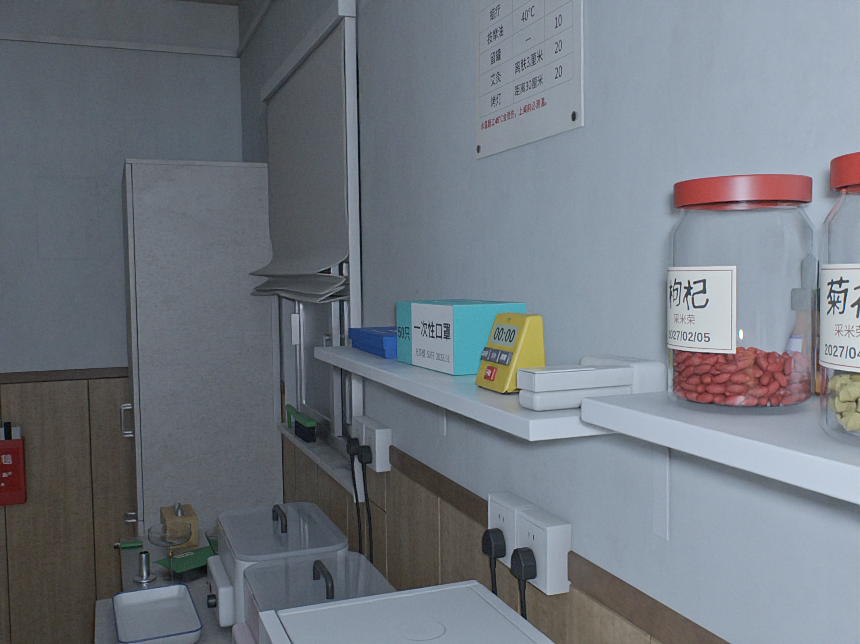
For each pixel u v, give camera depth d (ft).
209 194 8.641
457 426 4.497
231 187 8.716
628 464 3.020
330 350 4.483
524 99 3.631
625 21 2.944
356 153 5.969
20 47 10.035
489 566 4.142
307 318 8.481
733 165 2.466
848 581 2.130
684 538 2.737
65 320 10.359
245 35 10.183
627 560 3.047
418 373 3.405
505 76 3.793
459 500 4.451
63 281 10.329
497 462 4.046
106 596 10.676
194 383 8.680
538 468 3.659
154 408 8.552
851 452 1.399
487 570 4.166
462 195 4.329
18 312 10.168
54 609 10.465
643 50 2.853
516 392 2.832
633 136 2.923
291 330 8.703
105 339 10.534
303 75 7.124
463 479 4.445
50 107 10.183
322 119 6.584
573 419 2.351
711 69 2.540
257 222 8.828
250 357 8.872
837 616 2.166
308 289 6.507
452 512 4.571
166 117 10.661
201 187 8.609
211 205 8.653
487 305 3.347
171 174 8.499
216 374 8.755
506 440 3.945
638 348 2.939
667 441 1.736
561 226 3.404
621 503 3.070
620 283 3.028
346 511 6.654
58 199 10.264
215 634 5.752
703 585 2.657
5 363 10.145
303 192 7.290
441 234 4.616
